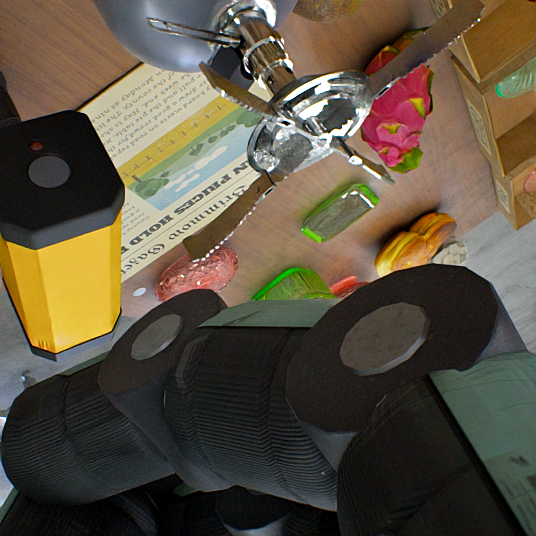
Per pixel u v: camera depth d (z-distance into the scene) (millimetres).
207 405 84
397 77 290
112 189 339
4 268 412
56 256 346
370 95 295
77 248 349
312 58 644
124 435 98
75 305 396
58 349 431
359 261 1193
